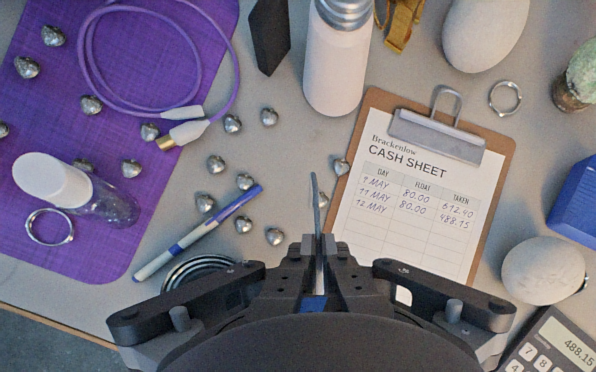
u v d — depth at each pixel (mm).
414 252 321
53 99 281
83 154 285
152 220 295
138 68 288
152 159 291
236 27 297
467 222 326
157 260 288
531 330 331
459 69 309
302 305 101
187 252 299
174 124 293
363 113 310
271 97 303
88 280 289
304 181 309
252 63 300
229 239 303
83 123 284
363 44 233
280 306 85
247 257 306
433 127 312
